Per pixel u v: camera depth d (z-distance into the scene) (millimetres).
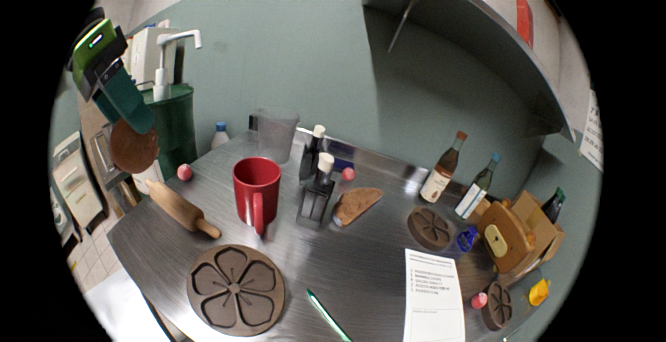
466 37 263
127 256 97
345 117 542
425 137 512
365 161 561
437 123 481
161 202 190
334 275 222
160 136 285
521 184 461
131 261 97
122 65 50
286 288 186
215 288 139
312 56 471
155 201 194
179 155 364
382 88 476
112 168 275
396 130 525
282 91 541
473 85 388
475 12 148
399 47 406
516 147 410
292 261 227
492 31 161
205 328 93
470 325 116
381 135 544
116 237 101
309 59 477
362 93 496
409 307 176
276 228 274
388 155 570
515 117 366
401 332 139
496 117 401
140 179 277
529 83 193
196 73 558
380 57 434
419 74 429
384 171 563
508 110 369
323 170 244
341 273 227
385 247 289
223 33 464
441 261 264
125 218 140
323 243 272
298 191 377
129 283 102
